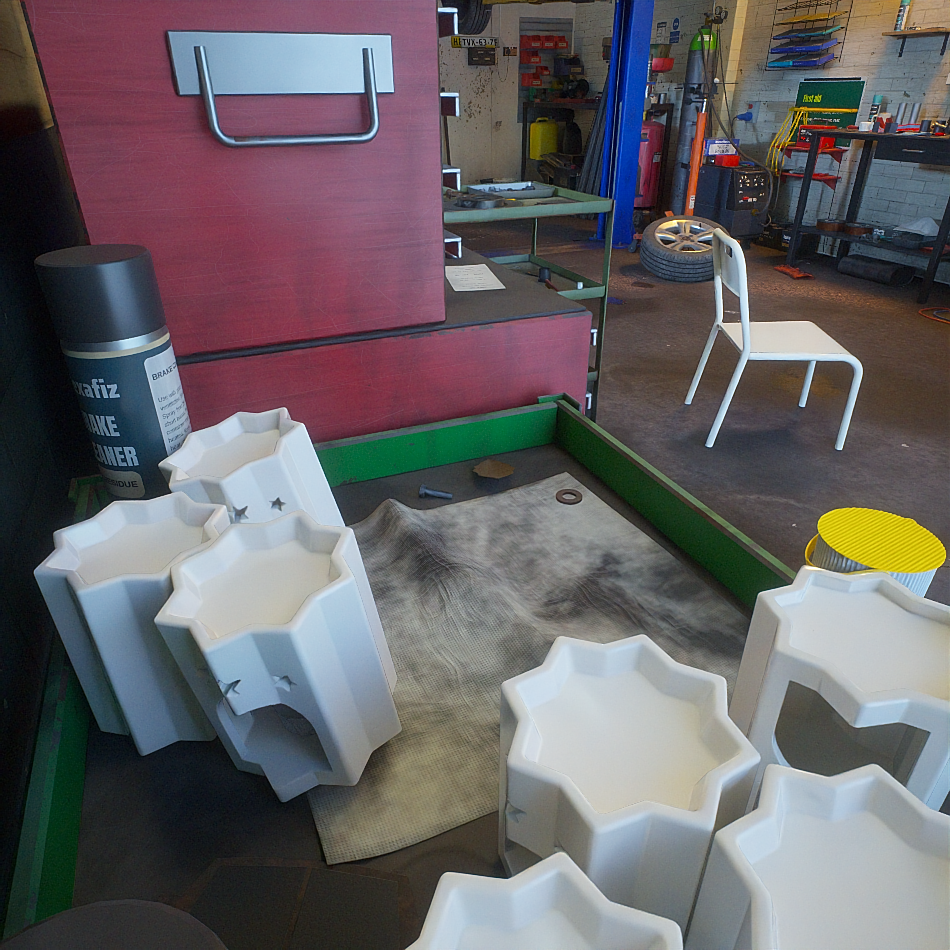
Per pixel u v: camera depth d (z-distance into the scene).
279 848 0.334
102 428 0.444
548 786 0.237
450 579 0.482
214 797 0.358
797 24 5.232
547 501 0.610
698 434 2.630
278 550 0.353
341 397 0.633
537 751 0.258
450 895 0.202
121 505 0.396
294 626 0.289
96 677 0.370
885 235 4.506
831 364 3.277
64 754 0.344
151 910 0.117
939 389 2.998
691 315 3.996
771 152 5.687
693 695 0.278
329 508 0.478
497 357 0.677
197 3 0.471
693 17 6.191
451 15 0.565
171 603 0.312
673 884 0.238
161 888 0.317
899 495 2.228
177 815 0.349
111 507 0.393
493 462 0.673
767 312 4.037
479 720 0.399
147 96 0.484
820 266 5.049
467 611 0.462
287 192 0.547
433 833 0.339
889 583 0.328
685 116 5.661
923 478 2.323
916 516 2.119
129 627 0.343
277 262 0.568
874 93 4.781
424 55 0.539
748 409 2.830
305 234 0.566
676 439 2.595
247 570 0.343
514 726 0.264
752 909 0.199
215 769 0.373
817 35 4.883
